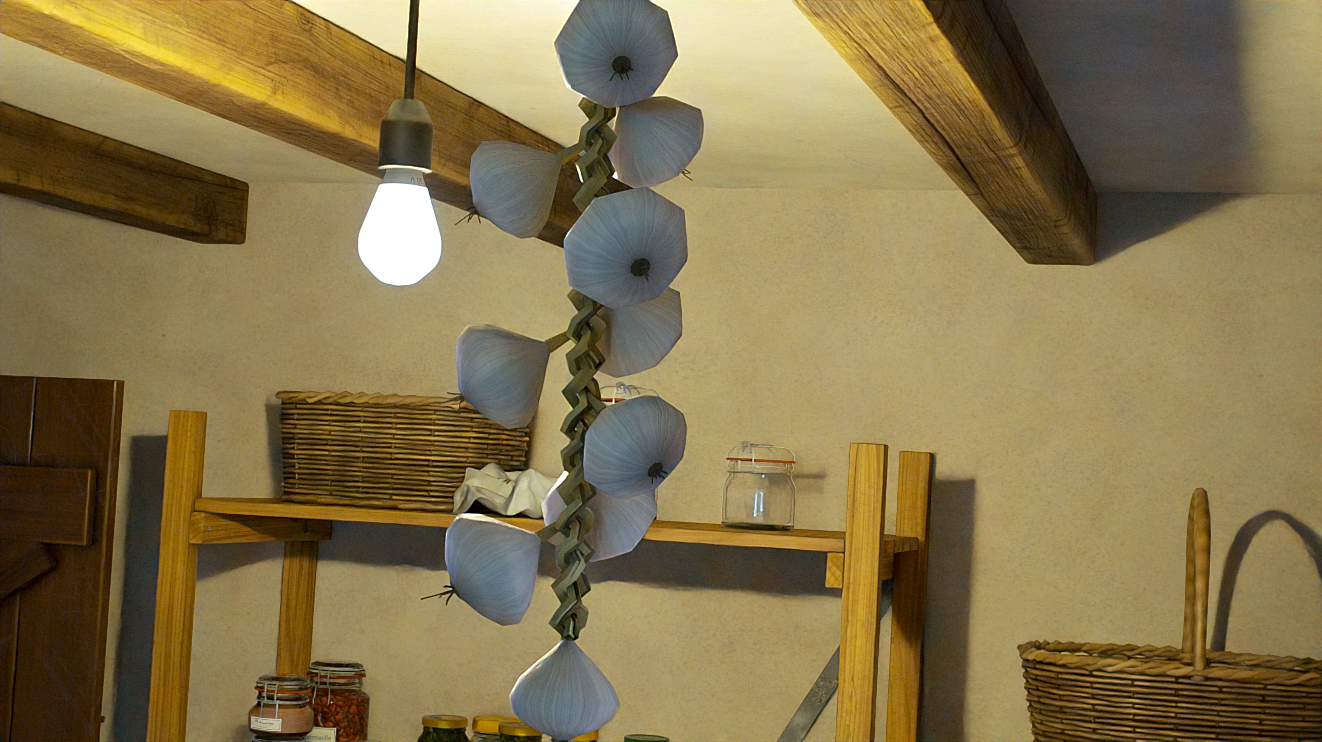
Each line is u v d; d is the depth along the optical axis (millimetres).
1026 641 2795
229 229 3122
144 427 3211
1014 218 2361
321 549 3109
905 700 2801
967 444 2836
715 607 2925
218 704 3142
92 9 1569
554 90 2277
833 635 2873
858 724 2447
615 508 908
